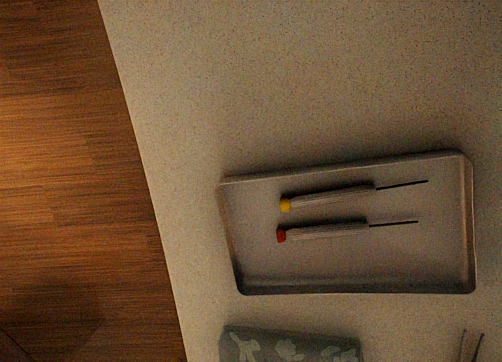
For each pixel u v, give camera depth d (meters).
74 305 1.652
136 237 1.469
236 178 0.273
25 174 1.460
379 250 0.277
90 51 1.238
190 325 0.345
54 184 1.453
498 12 0.219
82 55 1.248
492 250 0.265
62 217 1.501
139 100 0.278
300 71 0.248
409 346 0.305
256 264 0.304
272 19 0.240
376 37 0.233
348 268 0.288
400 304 0.294
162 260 1.484
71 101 1.315
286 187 0.274
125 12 0.258
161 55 0.263
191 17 0.250
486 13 0.220
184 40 0.256
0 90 1.353
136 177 1.373
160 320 1.592
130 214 1.436
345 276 0.291
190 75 0.263
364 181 0.261
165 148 0.288
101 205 1.447
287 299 0.314
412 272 0.278
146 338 1.641
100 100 1.292
